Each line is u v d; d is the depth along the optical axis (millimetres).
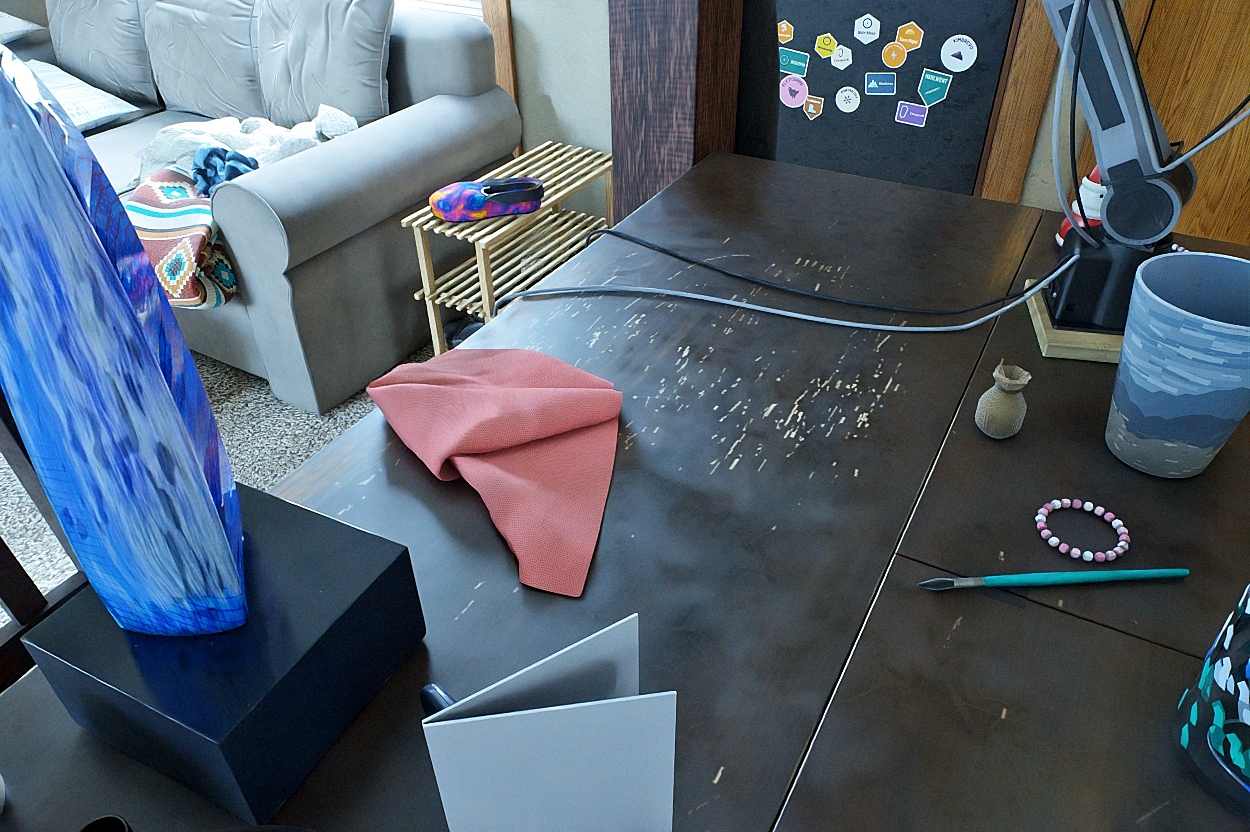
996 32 1972
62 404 399
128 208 2125
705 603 608
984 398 742
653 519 675
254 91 2668
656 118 1260
